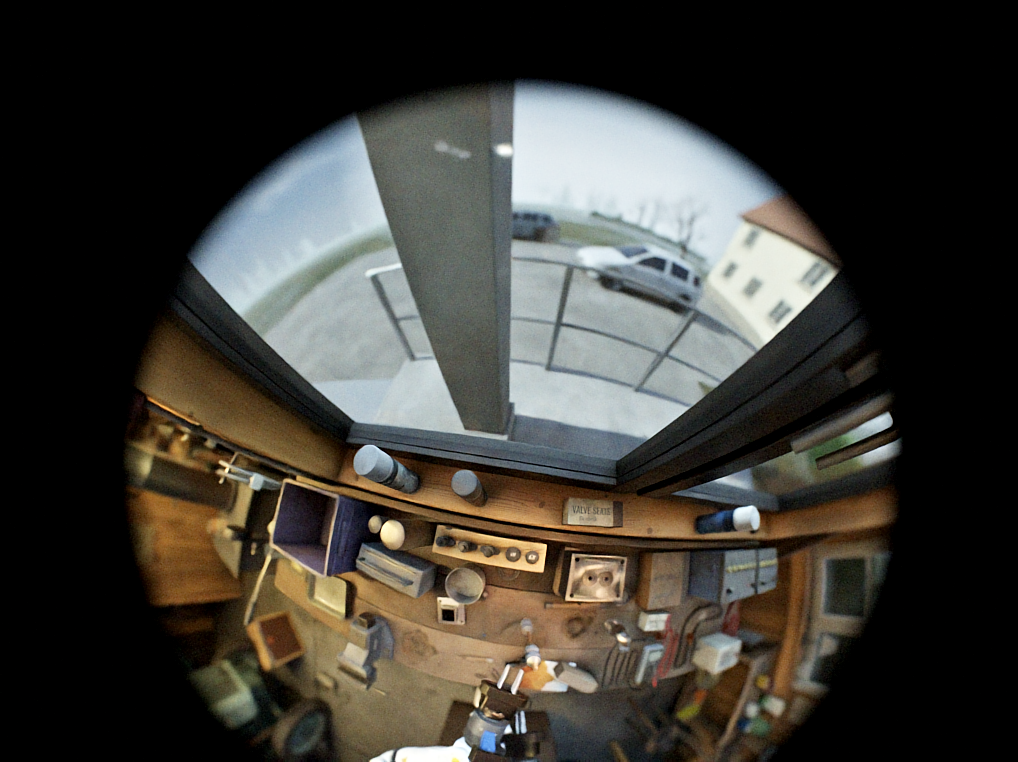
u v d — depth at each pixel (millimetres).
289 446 314
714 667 292
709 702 568
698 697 605
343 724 614
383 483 360
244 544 423
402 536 342
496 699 259
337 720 619
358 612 475
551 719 855
